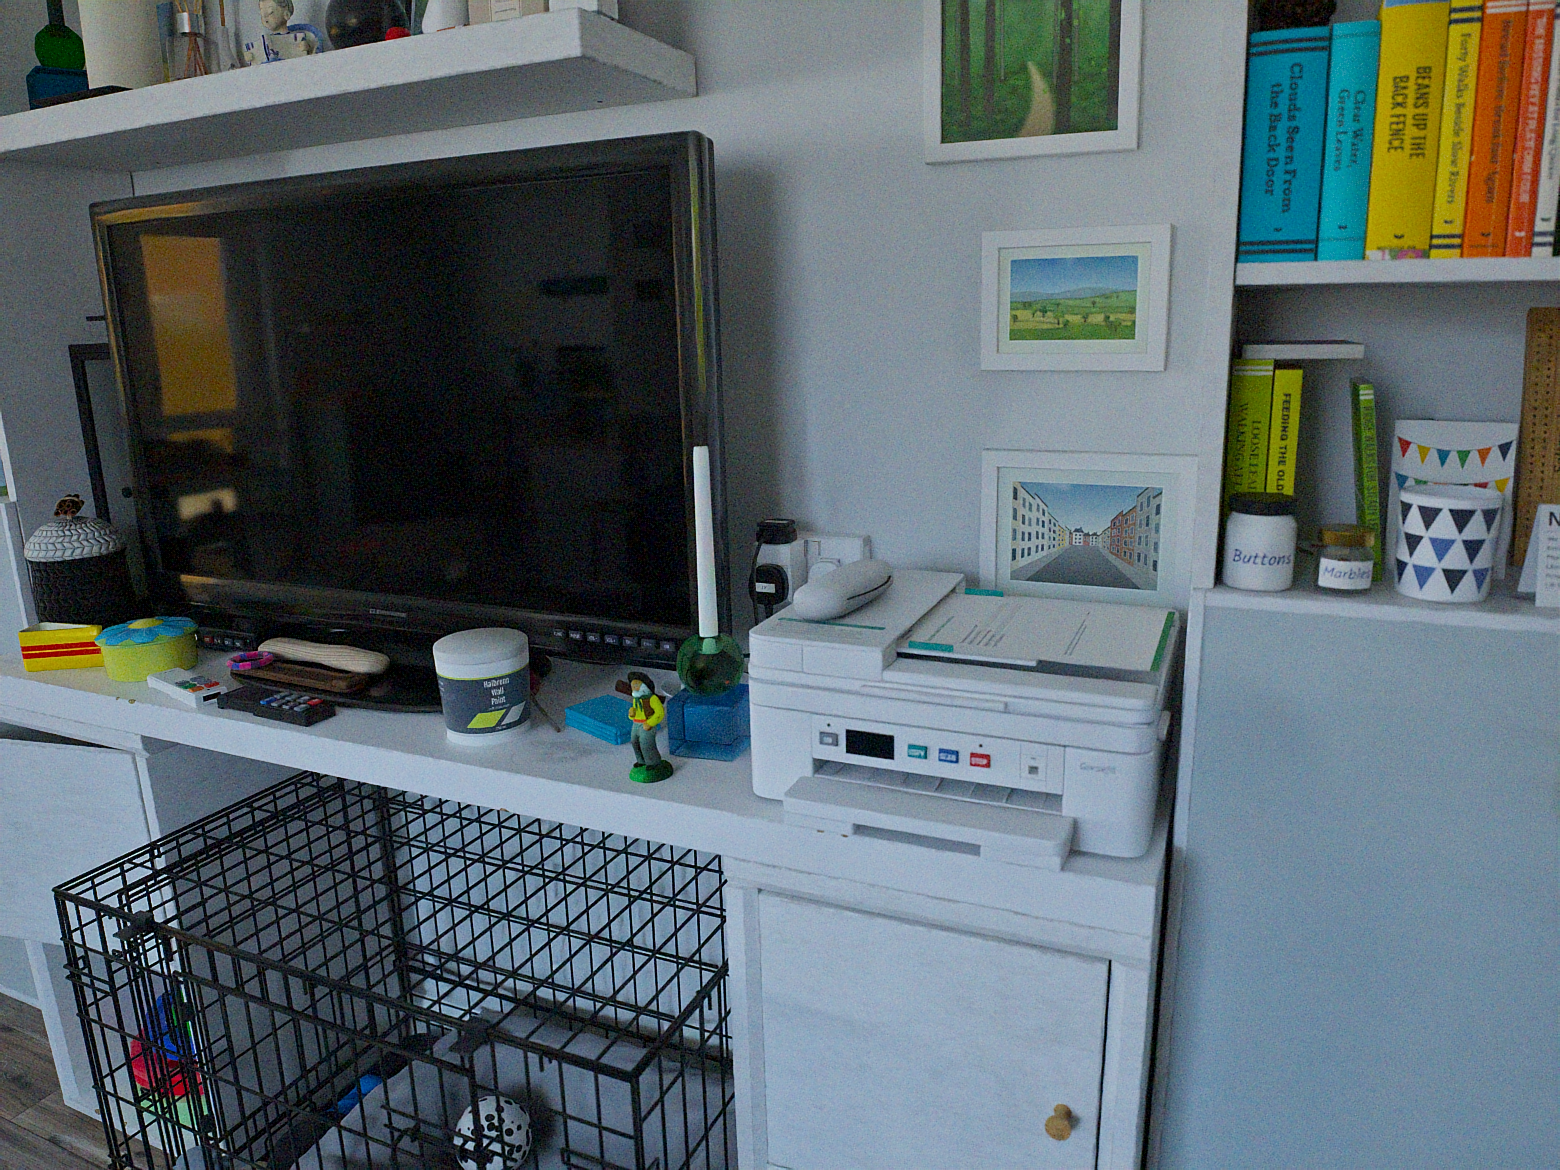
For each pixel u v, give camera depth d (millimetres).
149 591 1682
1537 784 868
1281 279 881
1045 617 1122
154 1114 1299
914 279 1285
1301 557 1083
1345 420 1115
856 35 1245
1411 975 943
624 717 1256
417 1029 1952
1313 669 919
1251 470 992
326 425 1455
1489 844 893
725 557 1281
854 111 1267
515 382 1313
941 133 1216
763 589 1335
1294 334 1116
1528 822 877
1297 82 850
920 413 1320
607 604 1334
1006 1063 1000
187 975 1197
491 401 1334
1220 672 952
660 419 1243
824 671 1018
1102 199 1180
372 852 1837
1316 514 1147
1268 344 978
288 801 1662
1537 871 882
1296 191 869
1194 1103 1056
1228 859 987
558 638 1368
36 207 1628
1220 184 878
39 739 1660
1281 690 934
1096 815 940
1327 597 912
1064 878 930
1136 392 1213
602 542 1315
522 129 1451
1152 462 1202
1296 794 949
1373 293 1077
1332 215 865
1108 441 1238
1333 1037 984
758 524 1344
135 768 1456
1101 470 1227
